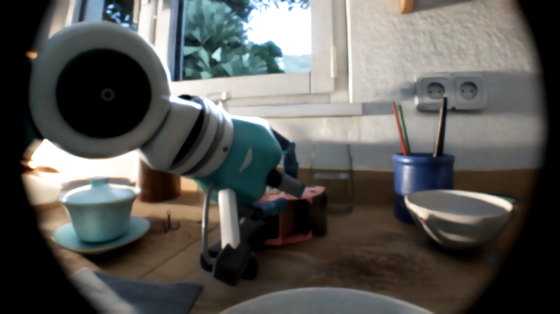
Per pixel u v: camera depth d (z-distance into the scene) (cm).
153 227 34.7
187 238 31.5
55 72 8.2
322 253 27.7
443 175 33.9
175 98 15.5
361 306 11.3
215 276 14.1
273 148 19.1
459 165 47.2
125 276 21.1
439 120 33.8
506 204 24.6
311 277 22.7
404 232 32.9
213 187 16.8
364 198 49.6
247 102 69.0
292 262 25.7
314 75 61.9
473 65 47.2
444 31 49.1
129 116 10.8
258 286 21.2
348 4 55.2
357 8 54.5
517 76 44.3
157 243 29.3
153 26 79.1
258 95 65.9
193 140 14.7
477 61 47.0
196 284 20.2
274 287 21.0
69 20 93.0
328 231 34.5
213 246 20.3
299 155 56.6
